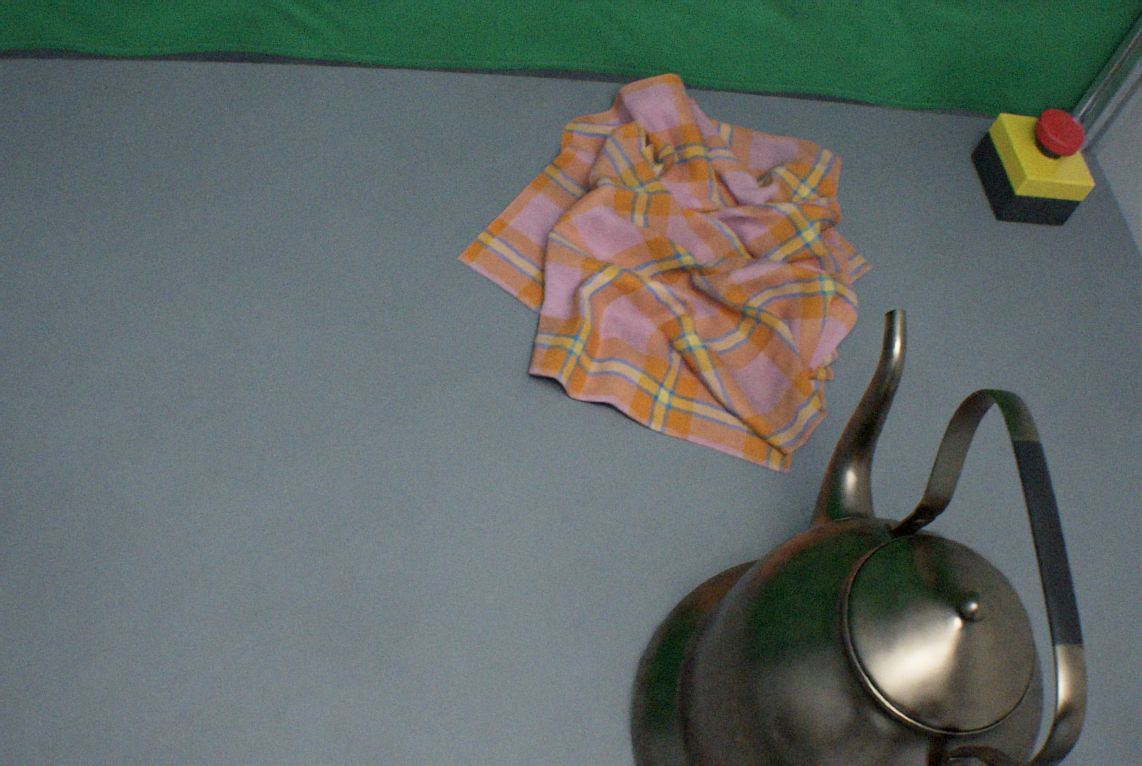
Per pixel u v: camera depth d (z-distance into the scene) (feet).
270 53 3.113
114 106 2.910
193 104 2.973
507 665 2.466
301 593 2.431
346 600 2.448
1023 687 2.107
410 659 2.421
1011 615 2.133
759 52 3.367
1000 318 3.291
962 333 3.226
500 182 3.085
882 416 2.473
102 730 2.187
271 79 3.073
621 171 3.075
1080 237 3.550
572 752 2.407
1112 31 3.469
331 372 2.699
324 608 2.428
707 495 2.782
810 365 2.982
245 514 2.483
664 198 3.043
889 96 3.578
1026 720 2.175
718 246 3.118
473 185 3.059
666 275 3.031
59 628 2.260
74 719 2.181
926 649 2.048
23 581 2.285
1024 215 3.478
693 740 2.314
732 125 3.395
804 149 3.344
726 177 3.207
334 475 2.578
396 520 2.564
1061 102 3.698
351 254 2.866
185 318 2.671
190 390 2.589
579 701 2.465
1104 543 3.000
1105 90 3.611
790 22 3.296
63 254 2.670
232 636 2.349
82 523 2.378
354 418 2.657
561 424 2.780
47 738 2.149
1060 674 1.764
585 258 2.890
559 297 2.902
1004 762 1.888
